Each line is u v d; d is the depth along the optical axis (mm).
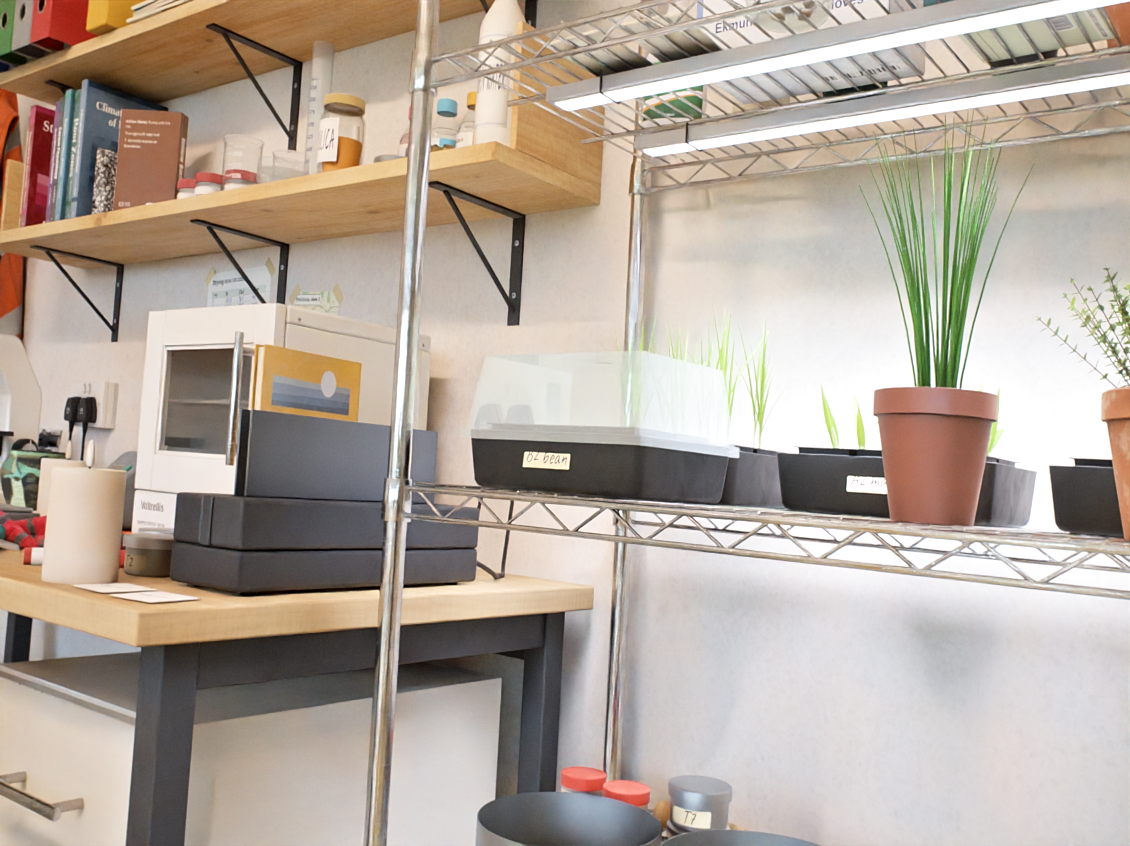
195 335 1555
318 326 1503
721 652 1402
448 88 1814
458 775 1399
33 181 2313
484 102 1471
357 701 1261
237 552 1093
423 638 1273
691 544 907
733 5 933
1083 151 1186
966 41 1033
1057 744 1147
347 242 1938
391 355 1613
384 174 1531
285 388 1354
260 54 2043
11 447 1979
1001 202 1236
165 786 996
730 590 1402
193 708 1020
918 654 1246
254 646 1081
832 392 1341
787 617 1350
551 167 1498
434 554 1328
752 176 1396
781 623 1354
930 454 848
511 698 1609
